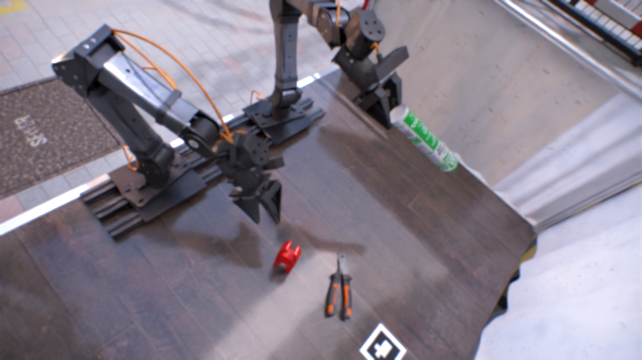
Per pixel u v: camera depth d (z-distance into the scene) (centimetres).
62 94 187.5
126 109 70.7
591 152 102.1
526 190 123.1
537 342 77.5
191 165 97.1
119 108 69.1
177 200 91.4
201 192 98.4
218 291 85.3
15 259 77.2
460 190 127.3
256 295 87.2
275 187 76.7
